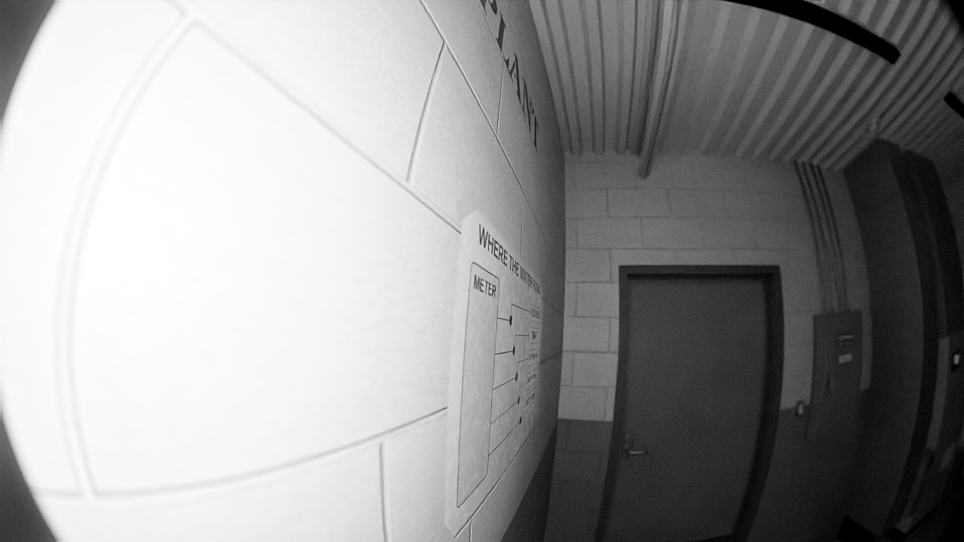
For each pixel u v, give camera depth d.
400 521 0.191
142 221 0.052
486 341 0.413
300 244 0.135
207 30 0.056
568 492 1.425
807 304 1.214
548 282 1.033
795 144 1.233
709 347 1.488
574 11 0.876
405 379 0.227
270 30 0.089
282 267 0.124
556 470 1.483
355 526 0.142
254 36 0.082
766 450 1.103
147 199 0.053
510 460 0.543
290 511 0.100
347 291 0.171
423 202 0.258
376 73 0.180
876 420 0.663
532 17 0.908
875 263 0.919
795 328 1.219
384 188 0.204
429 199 0.268
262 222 0.111
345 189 0.166
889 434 0.496
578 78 1.255
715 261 1.484
